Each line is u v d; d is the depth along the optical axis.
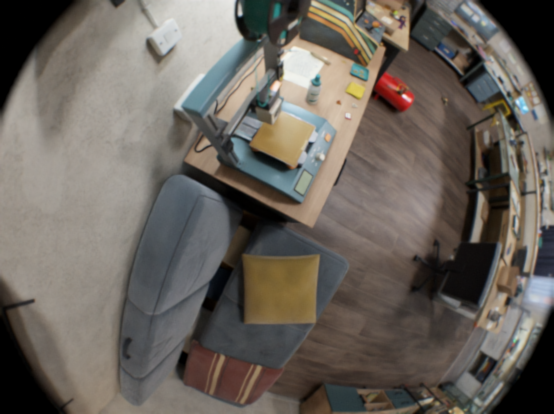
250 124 0.563
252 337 0.944
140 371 0.472
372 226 1.402
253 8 0.142
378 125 1.445
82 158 0.226
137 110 0.318
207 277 0.916
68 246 0.243
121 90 0.238
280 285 0.845
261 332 0.945
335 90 0.629
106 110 0.231
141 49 0.209
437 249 1.314
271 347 0.940
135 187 0.451
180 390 0.903
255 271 0.867
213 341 0.937
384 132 1.442
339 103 0.622
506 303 0.587
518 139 0.632
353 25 0.437
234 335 0.943
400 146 1.436
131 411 0.417
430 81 1.493
